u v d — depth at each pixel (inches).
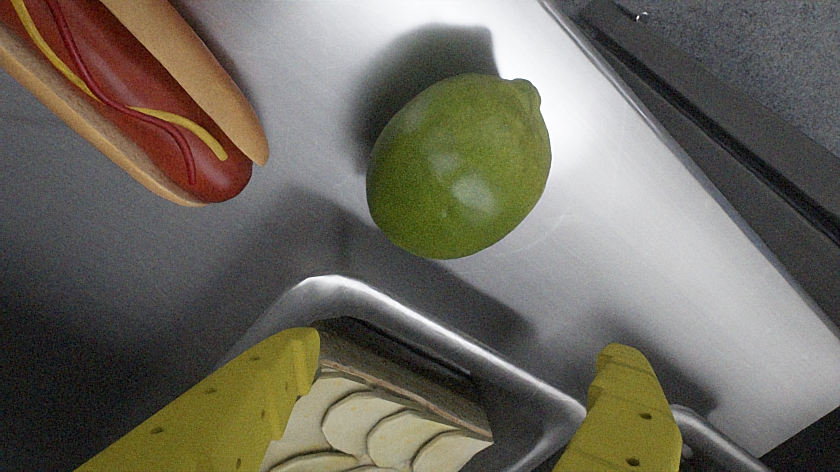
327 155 9.50
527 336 12.46
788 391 15.16
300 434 10.36
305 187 9.73
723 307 13.04
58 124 8.52
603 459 3.14
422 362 11.78
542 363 12.99
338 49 8.64
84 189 9.10
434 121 7.71
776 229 22.01
